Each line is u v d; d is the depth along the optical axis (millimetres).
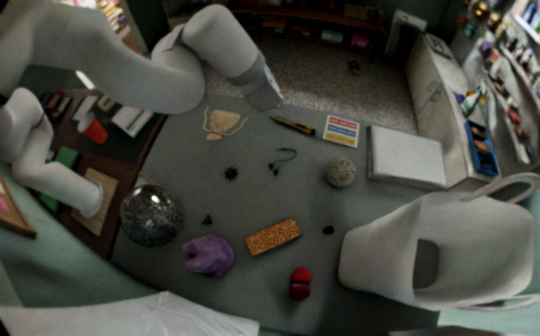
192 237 458
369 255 275
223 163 540
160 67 191
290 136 573
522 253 159
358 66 1782
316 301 395
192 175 526
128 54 162
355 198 495
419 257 421
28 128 205
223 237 460
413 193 495
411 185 497
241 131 582
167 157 551
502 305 373
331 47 1990
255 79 326
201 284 411
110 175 528
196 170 532
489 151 795
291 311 386
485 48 799
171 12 1810
